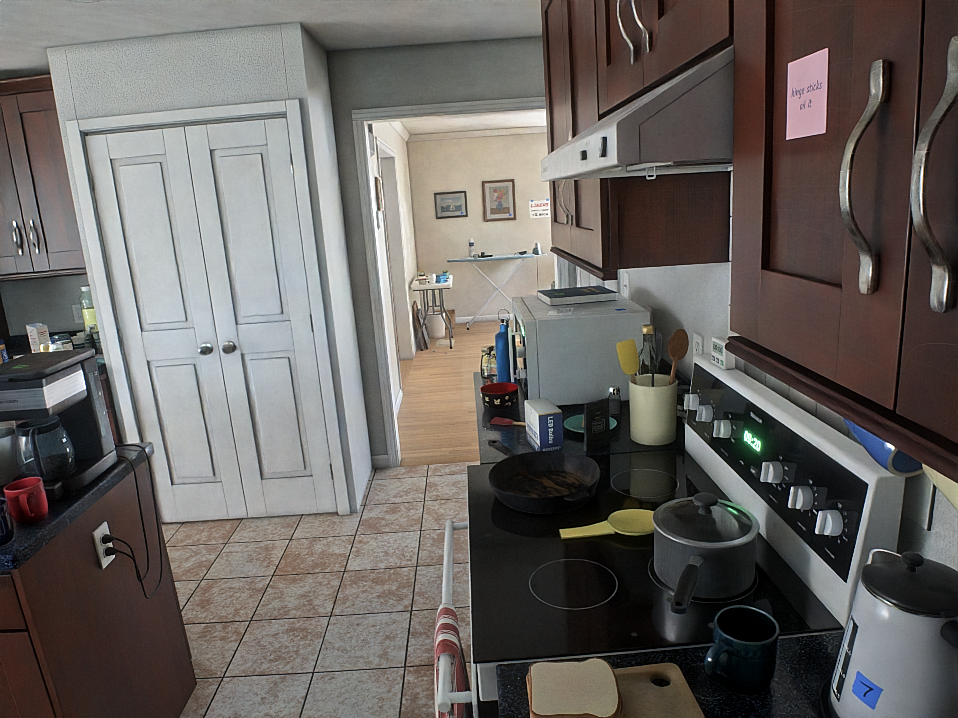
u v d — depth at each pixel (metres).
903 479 0.904
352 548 3.092
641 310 2.034
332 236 3.304
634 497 1.444
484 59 3.476
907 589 0.697
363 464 3.728
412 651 2.339
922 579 0.710
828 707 0.801
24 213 3.285
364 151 3.567
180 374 3.247
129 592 1.848
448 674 1.112
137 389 3.257
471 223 8.287
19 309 3.731
